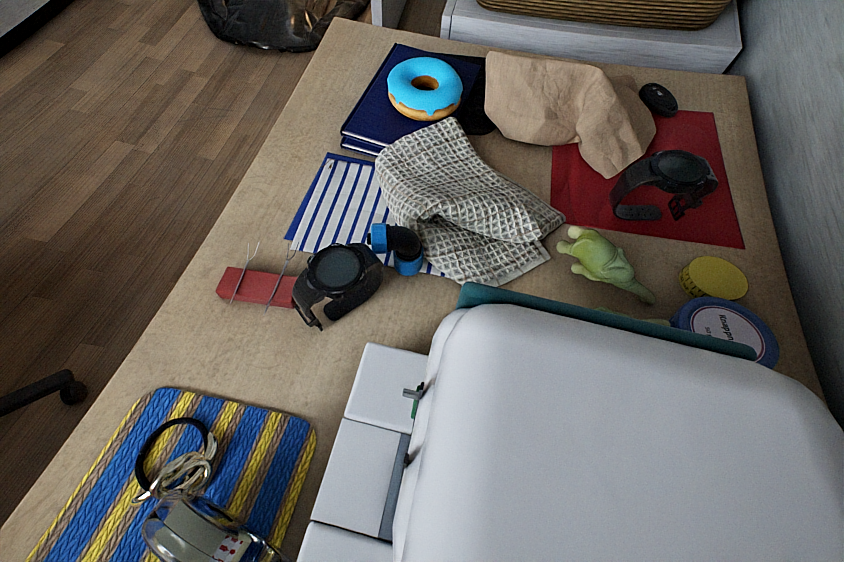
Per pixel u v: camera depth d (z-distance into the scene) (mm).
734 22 709
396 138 533
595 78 513
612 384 118
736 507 105
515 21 710
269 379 396
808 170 515
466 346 126
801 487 109
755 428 114
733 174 550
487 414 113
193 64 1762
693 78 643
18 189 1408
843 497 110
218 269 453
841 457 115
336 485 293
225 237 475
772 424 115
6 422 1074
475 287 146
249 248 468
